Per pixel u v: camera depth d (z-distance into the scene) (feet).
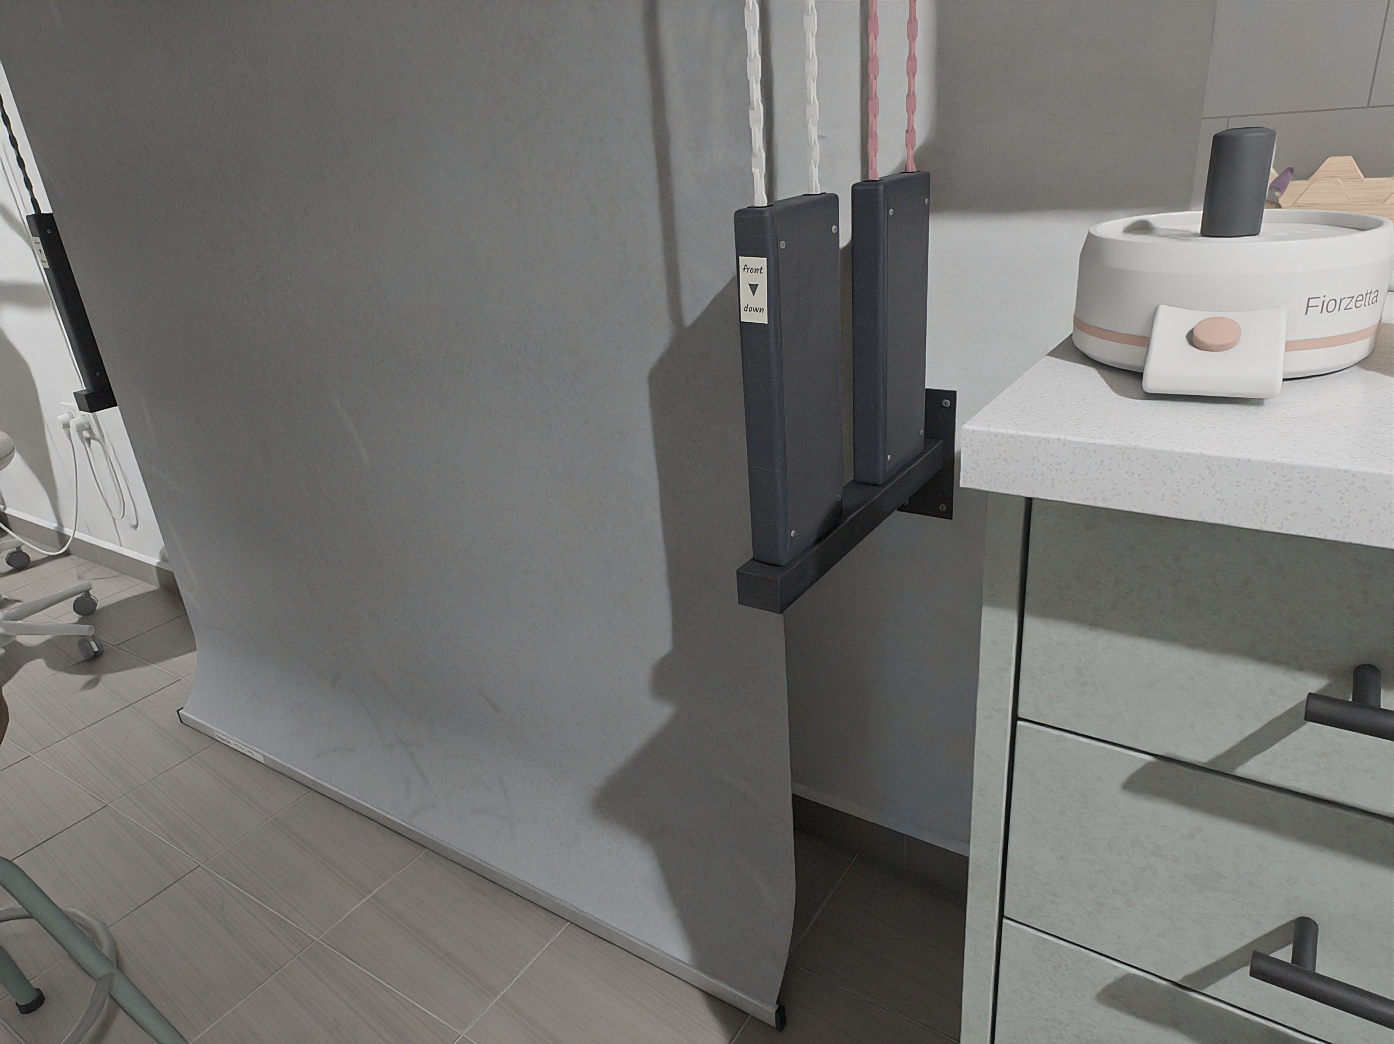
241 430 4.843
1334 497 1.142
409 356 3.870
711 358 3.023
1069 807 1.666
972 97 3.095
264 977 4.222
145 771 5.720
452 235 3.478
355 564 4.707
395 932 4.398
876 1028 3.753
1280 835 1.472
